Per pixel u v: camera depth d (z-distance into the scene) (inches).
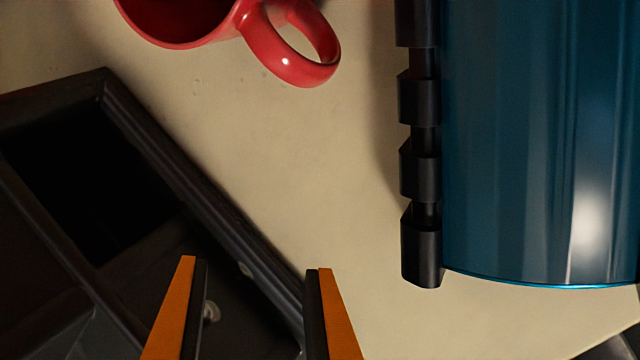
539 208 10.70
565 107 10.15
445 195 11.71
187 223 15.20
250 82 14.67
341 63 13.74
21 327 10.58
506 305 13.69
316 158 14.52
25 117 13.15
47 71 16.91
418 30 10.84
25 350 10.35
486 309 13.88
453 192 11.55
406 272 12.31
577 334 13.24
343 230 14.72
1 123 12.53
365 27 13.34
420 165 11.43
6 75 17.54
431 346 14.62
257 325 14.63
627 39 9.73
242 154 15.23
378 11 13.15
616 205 10.41
